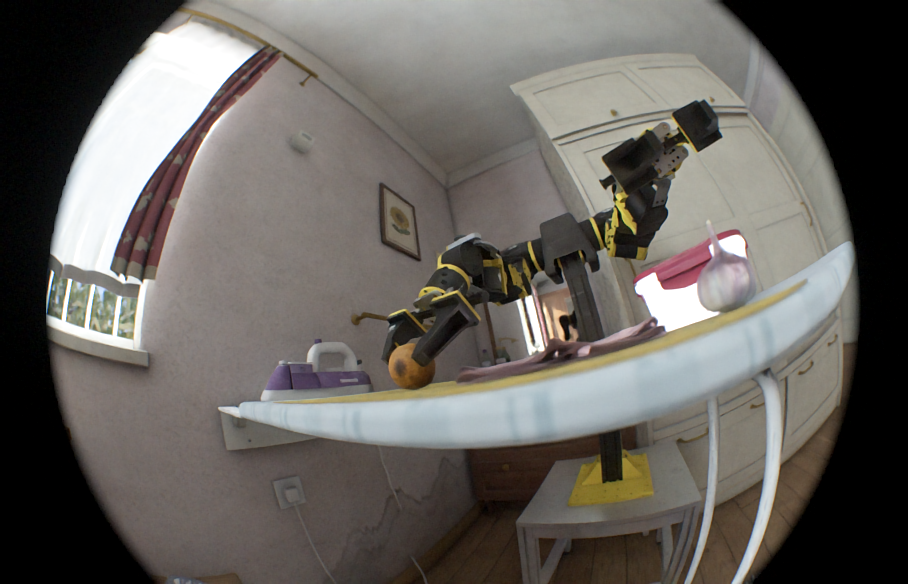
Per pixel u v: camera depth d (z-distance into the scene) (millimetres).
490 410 94
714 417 173
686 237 665
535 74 1141
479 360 1754
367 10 591
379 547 586
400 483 803
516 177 1837
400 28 760
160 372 271
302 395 417
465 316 275
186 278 376
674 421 603
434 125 1537
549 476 669
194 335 377
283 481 449
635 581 296
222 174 476
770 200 402
